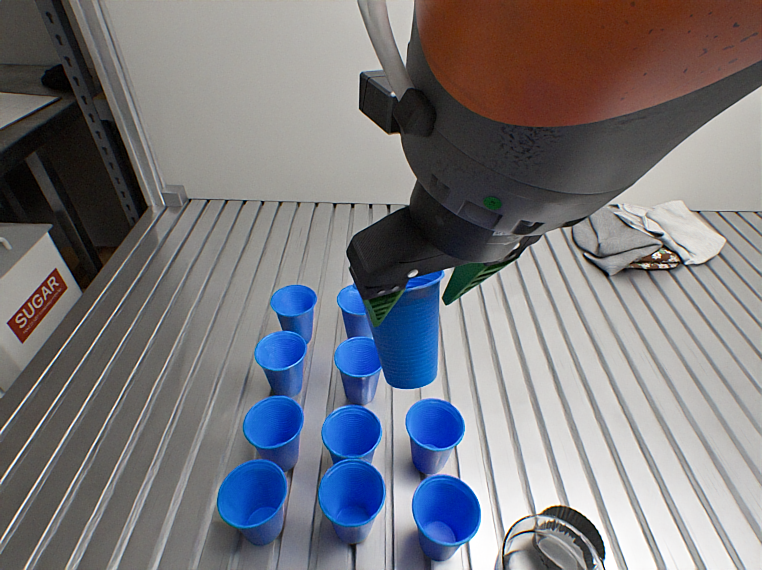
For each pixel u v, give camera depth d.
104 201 1.707
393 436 0.615
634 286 0.874
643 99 0.115
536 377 0.695
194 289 0.831
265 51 0.859
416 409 0.559
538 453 0.602
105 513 0.536
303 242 0.948
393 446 0.604
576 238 0.960
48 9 0.889
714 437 0.627
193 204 1.051
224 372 0.705
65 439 0.609
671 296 0.843
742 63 0.107
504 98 0.129
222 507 0.464
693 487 0.586
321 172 1.020
